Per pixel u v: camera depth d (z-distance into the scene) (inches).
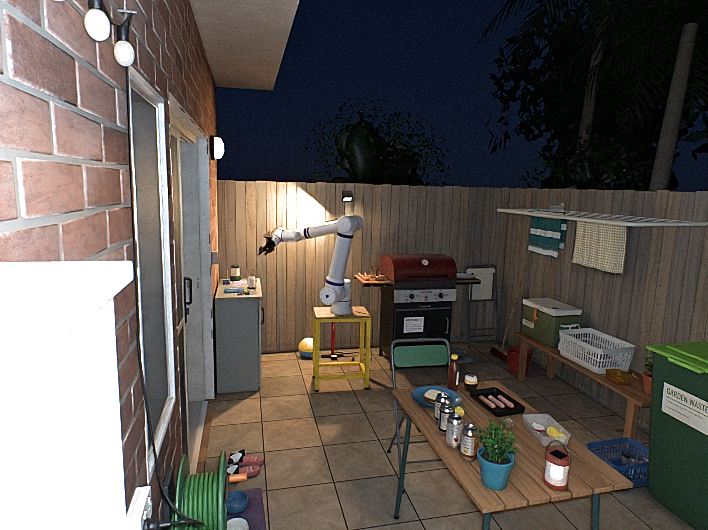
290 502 101.65
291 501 101.97
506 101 520.11
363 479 110.25
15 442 7.87
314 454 119.94
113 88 38.47
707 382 90.36
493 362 186.53
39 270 12.32
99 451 12.31
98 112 34.33
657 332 130.58
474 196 199.11
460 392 94.28
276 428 132.12
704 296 117.02
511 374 175.02
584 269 158.46
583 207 158.63
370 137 229.23
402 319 171.51
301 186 181.60
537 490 64.17
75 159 29.77
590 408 149.23
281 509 99.39
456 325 207.28
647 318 133.75
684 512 97.14
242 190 176.81
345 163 238.06
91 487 11.65
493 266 206.70
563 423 139.13
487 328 203.93
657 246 130.22
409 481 109.91
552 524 96.97
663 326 128.82
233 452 115.80
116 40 39.31
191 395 146.30
